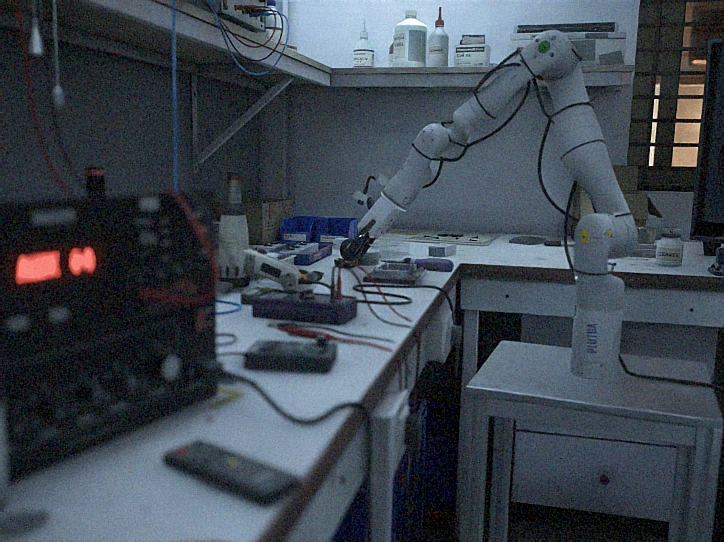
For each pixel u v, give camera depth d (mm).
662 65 2546
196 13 1457
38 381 612
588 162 1421
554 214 2641
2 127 1460
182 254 754
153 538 519
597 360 1399
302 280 1461
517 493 2117
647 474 2016
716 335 1893
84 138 1727
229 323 1181
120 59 1855
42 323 608
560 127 1461
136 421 719
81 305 643
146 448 677
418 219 2768
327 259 1931
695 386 1380
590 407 1275
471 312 1953
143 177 1996
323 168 2828
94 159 1770
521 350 1615
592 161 1419
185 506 567
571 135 1438
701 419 1209
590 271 1381
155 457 657
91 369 662
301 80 2657
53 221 610
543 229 2659
